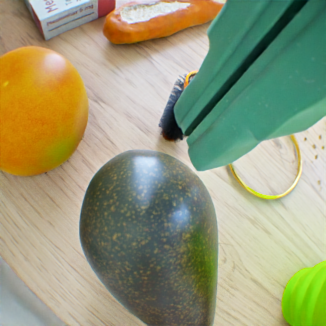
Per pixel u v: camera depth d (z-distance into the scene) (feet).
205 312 0.372
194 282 0.341
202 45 0.677
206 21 0.673
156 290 0.326
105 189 0.337
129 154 0.374
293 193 0.613
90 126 0.558
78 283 0.471
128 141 0.566
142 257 0.313
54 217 0.495
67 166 0.526
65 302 0.455
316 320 0.341
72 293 0.463
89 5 0.574
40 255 0.469
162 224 0.321
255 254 0.554
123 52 0.623
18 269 0.452
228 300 0.516
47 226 0.487
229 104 0.196
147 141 0.574
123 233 0.313
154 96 0.606
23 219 0.480
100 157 0.545
